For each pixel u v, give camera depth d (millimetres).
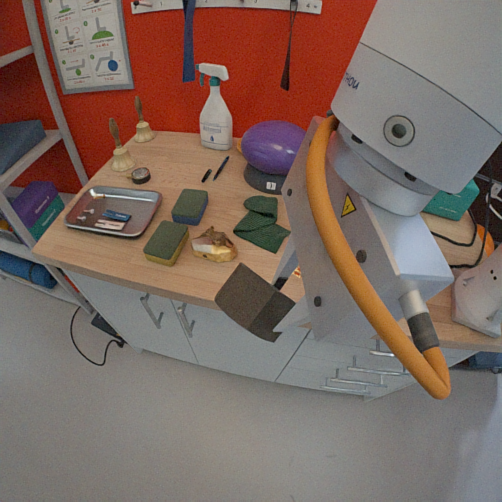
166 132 907
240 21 589
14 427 930
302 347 686
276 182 666
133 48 689
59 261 537
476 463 830
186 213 587
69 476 839
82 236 580
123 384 1171
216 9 569
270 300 242
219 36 633
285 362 820
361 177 111
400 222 112
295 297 497
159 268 531
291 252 225
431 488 804
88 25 620
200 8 571
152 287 508
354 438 1027
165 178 723
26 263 1294
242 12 567
